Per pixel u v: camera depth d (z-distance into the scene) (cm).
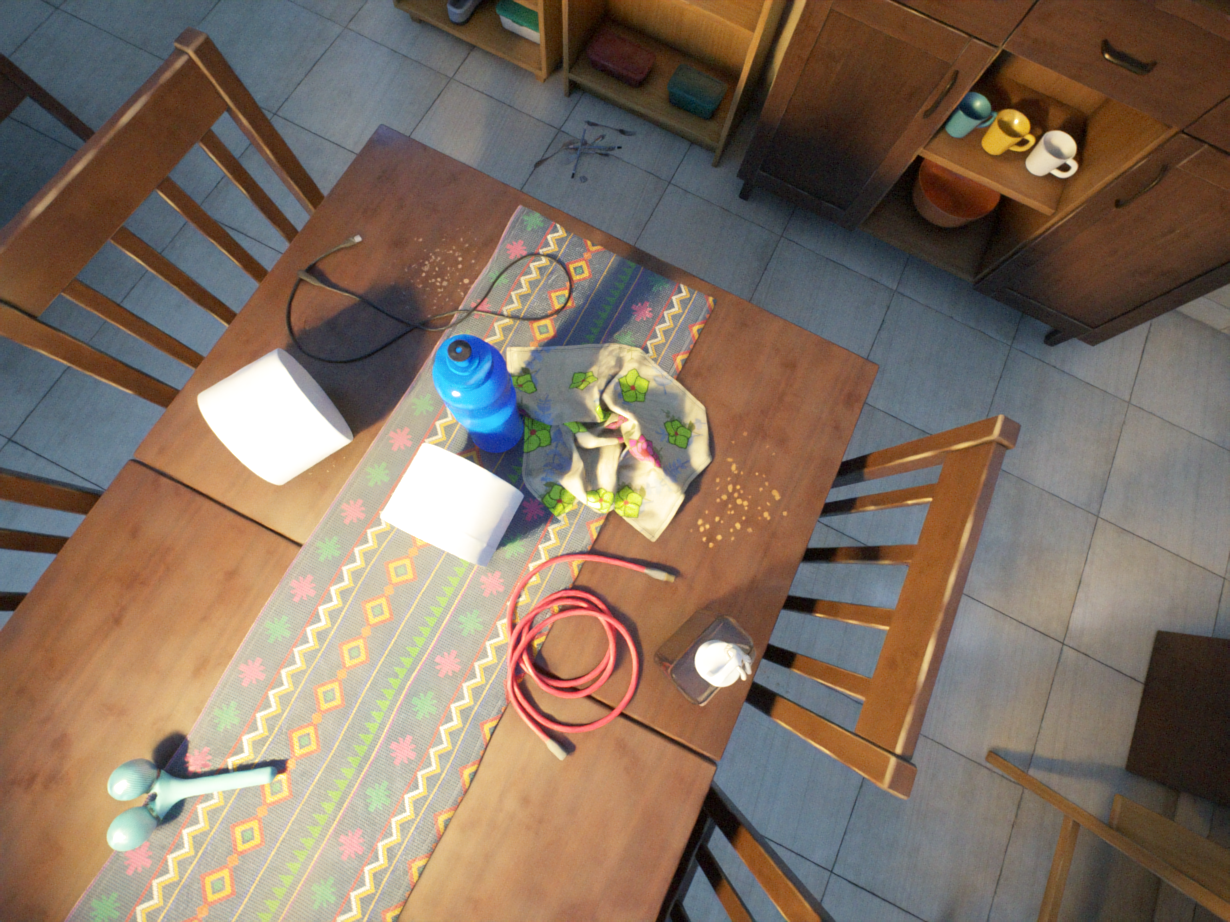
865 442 156.1
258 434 58.0
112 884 58.1
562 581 68.3
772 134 140.8
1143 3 89.1
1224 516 158.8
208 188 159.4
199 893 58.6
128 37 168.8
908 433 157.7
